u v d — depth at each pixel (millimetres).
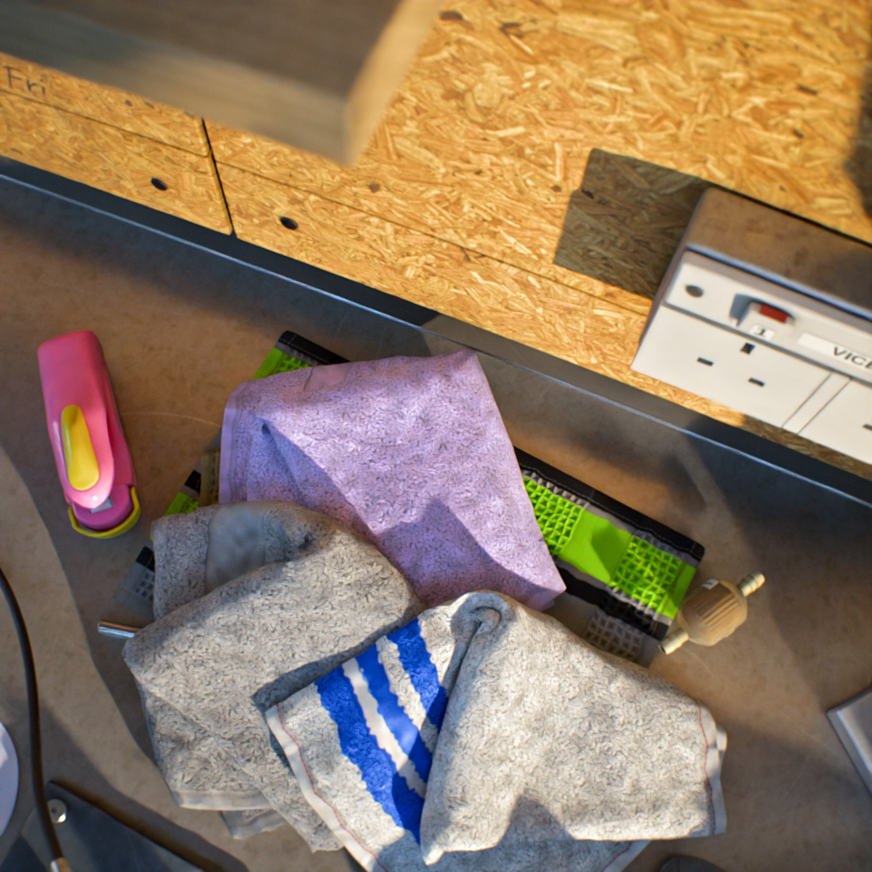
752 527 568
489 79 358
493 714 476
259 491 528
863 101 294
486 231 452
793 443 511
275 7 163
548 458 582
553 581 533
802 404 396
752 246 349
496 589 518
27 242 631
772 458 572
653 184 374
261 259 610
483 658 478
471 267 487
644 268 427
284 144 173
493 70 353
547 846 492
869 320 342
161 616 521
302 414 520
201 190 524
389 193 456
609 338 494
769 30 285
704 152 346
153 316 612
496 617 486
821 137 315
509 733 484
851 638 547
